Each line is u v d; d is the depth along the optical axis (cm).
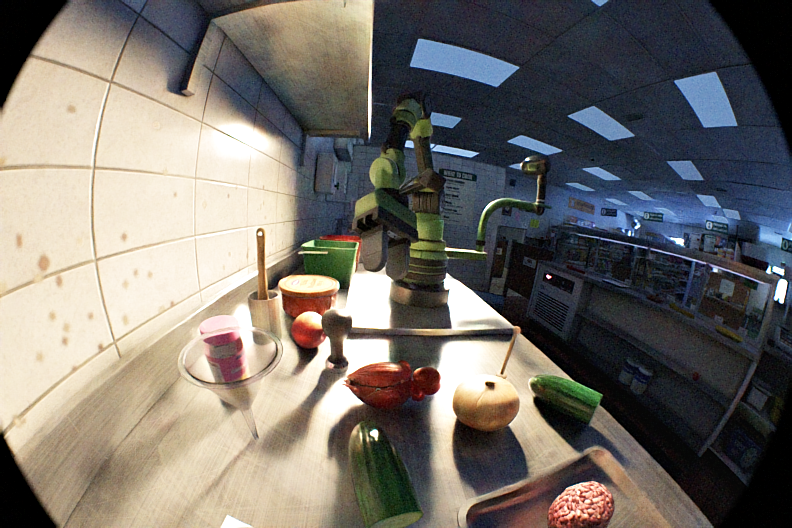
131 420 13.6
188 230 30.1
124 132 13.2
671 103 94.4
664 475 8.4
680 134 126.0
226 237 42.6
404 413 27.6
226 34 22.8
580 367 169.2
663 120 129.2
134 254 19.0
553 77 172.5
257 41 27.4
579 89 172.6
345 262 71.6
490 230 342.5
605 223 765.1
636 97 127.4
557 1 71.0
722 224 191.1
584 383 145.1
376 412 27.5
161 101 17.1
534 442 21.4
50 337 5.9
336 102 59.7
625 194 506.3
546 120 280.9
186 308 30.4
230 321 24.9
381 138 525.3
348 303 59.2
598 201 735.5
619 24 57.3
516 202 64.6
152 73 13.3
